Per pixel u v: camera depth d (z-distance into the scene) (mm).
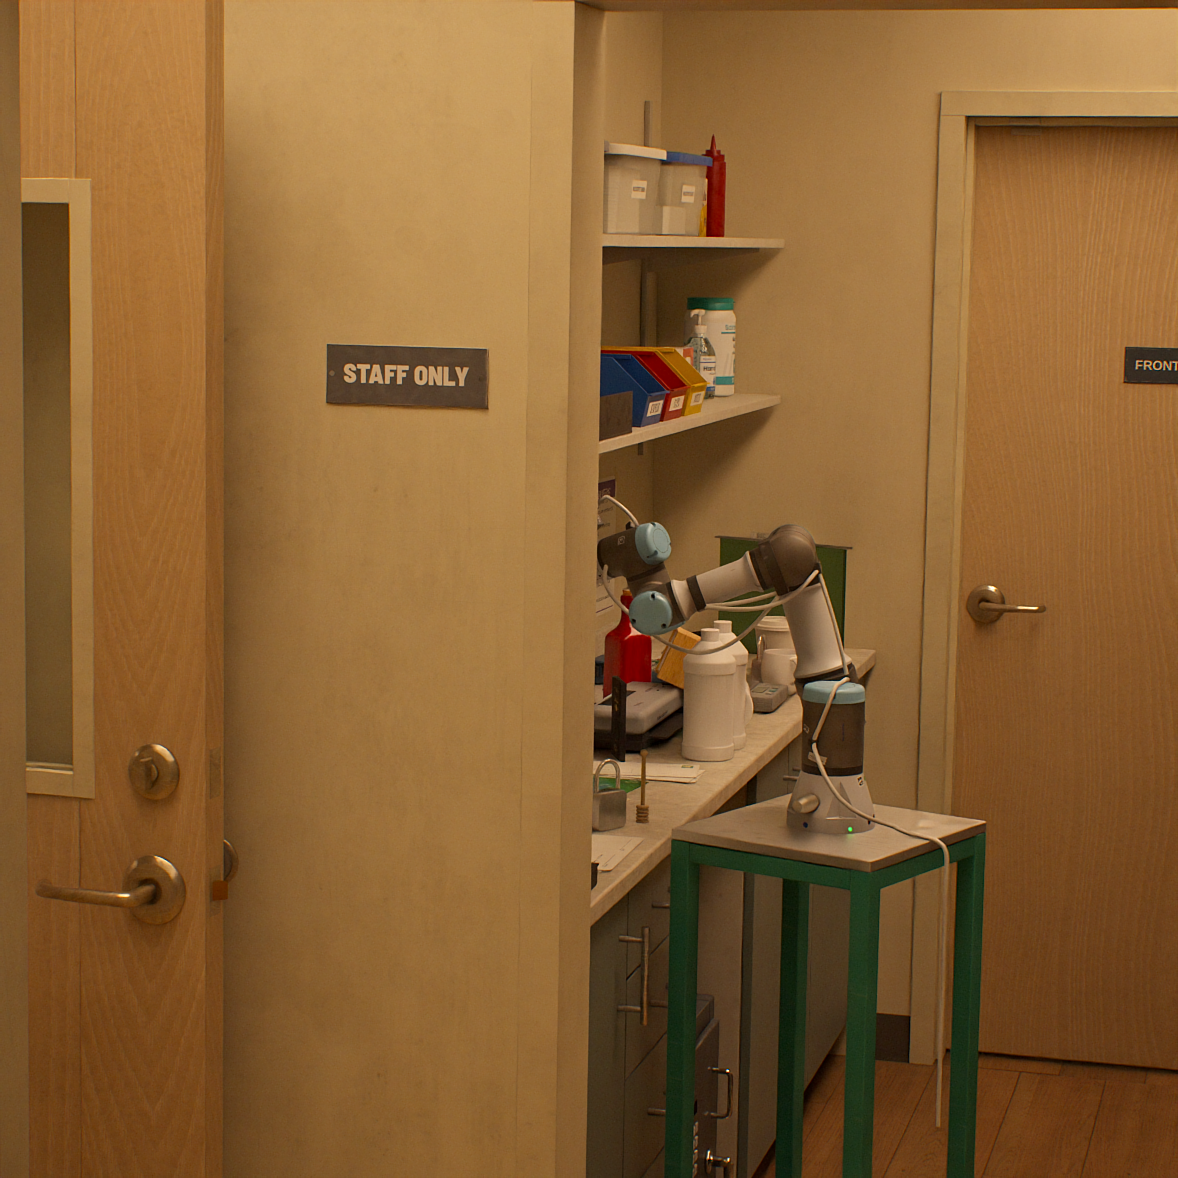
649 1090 4072
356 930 3312
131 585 3167
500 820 3249
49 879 3250
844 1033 5992
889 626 5862
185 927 3193
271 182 3229
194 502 3127
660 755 4622
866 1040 3792
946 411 5765
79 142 3127
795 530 4021
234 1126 3384
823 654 4050
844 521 5860
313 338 3238
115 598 3177
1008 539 5861
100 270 3136
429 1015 3301
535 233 3142
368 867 3299
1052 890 5925
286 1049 3354
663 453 5944
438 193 3179
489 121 3153
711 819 4011
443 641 3241
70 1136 3279
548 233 3138
